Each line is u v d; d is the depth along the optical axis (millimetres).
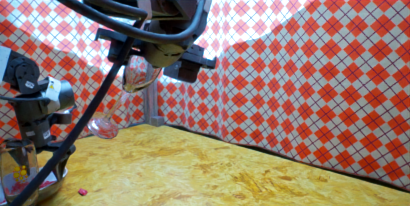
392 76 833
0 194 788
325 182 877
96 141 1209
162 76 1402
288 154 1049
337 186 855
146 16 275
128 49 282
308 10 936
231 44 1120
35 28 1099
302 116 990
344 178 901
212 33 1203
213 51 1212
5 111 1078
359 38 866
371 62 856
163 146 1155
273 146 1099
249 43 1096
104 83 272
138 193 820
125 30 216
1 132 1084
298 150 1014
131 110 1421
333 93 926
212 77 1233
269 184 867
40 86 710
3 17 1029
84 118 262
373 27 841
